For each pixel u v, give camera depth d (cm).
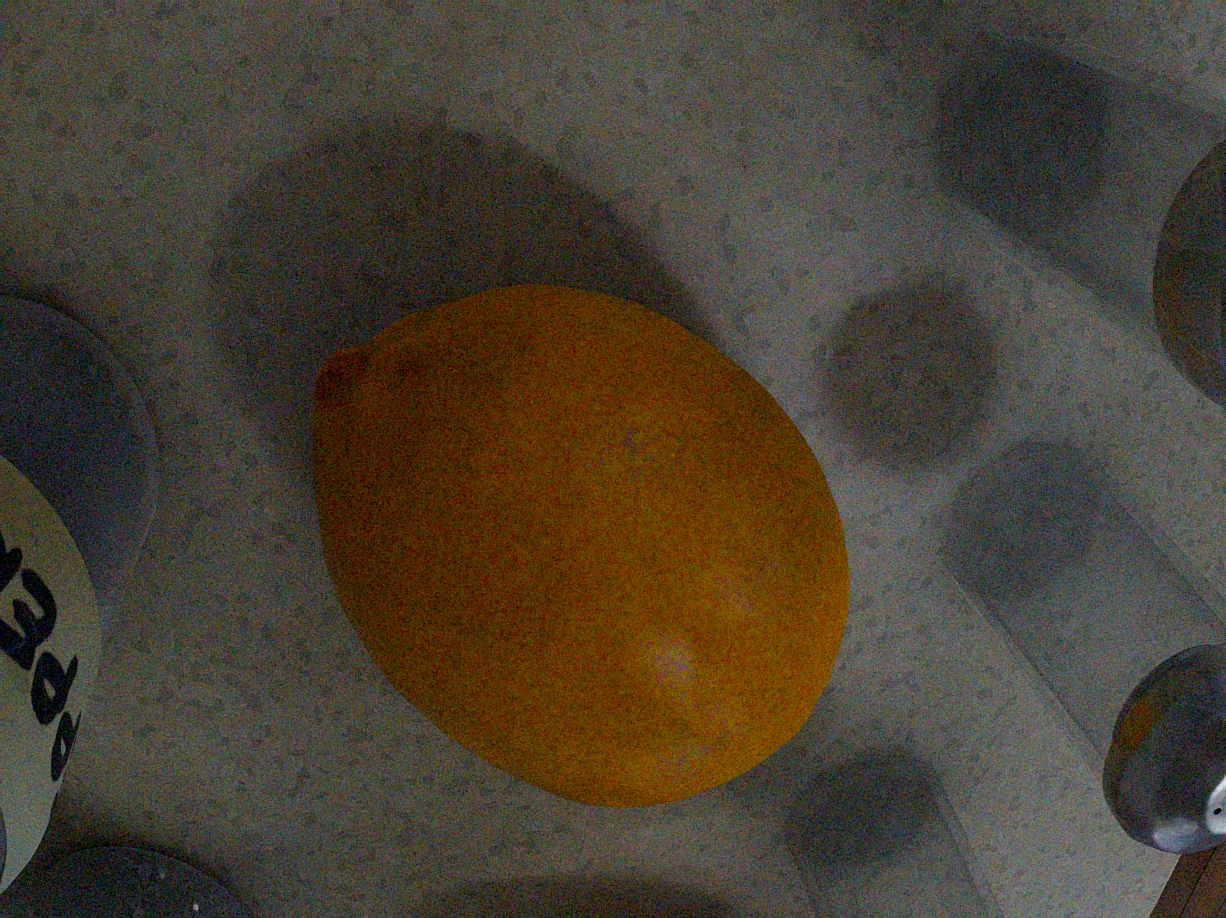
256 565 21.8
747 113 19.8
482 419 15.3
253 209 19.0
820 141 20.2
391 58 18.4
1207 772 16.1
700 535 15.6
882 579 24.4
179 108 18.0
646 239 20.4
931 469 23.5
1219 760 16.0
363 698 23.5
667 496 15.4
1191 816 16.4
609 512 15.1
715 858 27.2
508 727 16.0
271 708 23.3
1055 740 27.6
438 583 15.3
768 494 16.3
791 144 20.1
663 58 19.1
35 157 17.8
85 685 15.0
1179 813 16.5
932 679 25.9
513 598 15.0
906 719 26.3
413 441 15.4
